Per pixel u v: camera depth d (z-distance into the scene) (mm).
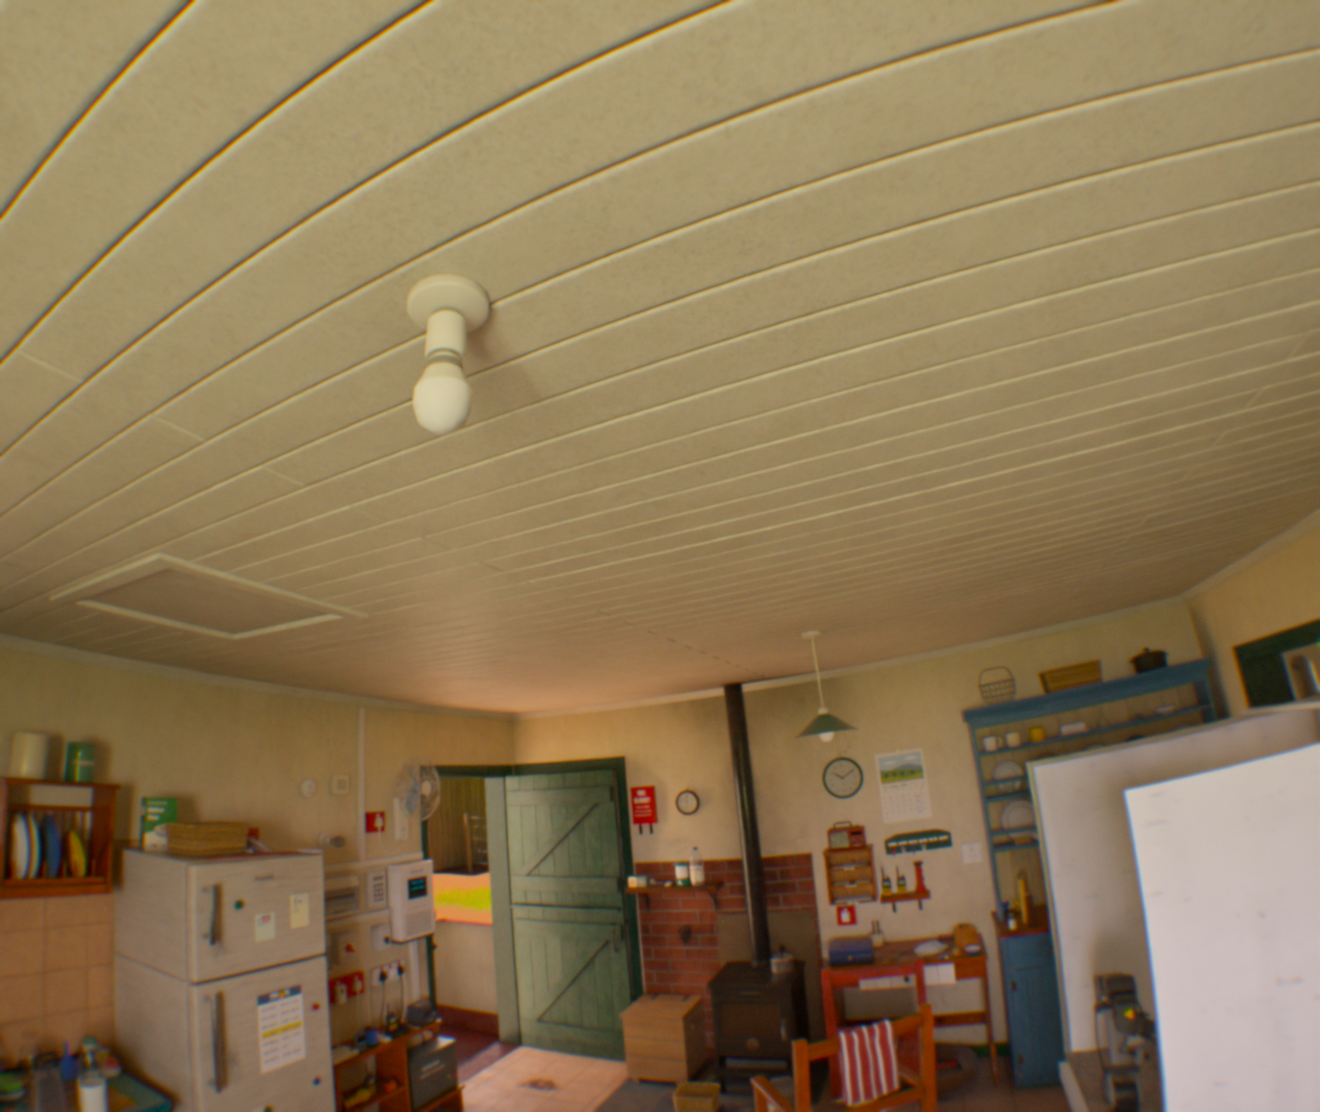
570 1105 3086
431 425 618
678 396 911
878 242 643
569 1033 3847
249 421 863
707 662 3218
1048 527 1651
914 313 760
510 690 3649
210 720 2739
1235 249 633
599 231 614
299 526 1226
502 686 3473
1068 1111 2191
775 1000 3123
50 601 1591
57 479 947
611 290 695
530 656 2675
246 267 598
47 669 2104
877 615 2532
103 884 1914
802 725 4097
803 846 3838
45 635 1976
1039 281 702
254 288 627
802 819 3899
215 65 397
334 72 425
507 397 877
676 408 939
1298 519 1941
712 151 532
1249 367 895
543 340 768
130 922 1969
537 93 467
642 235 623
